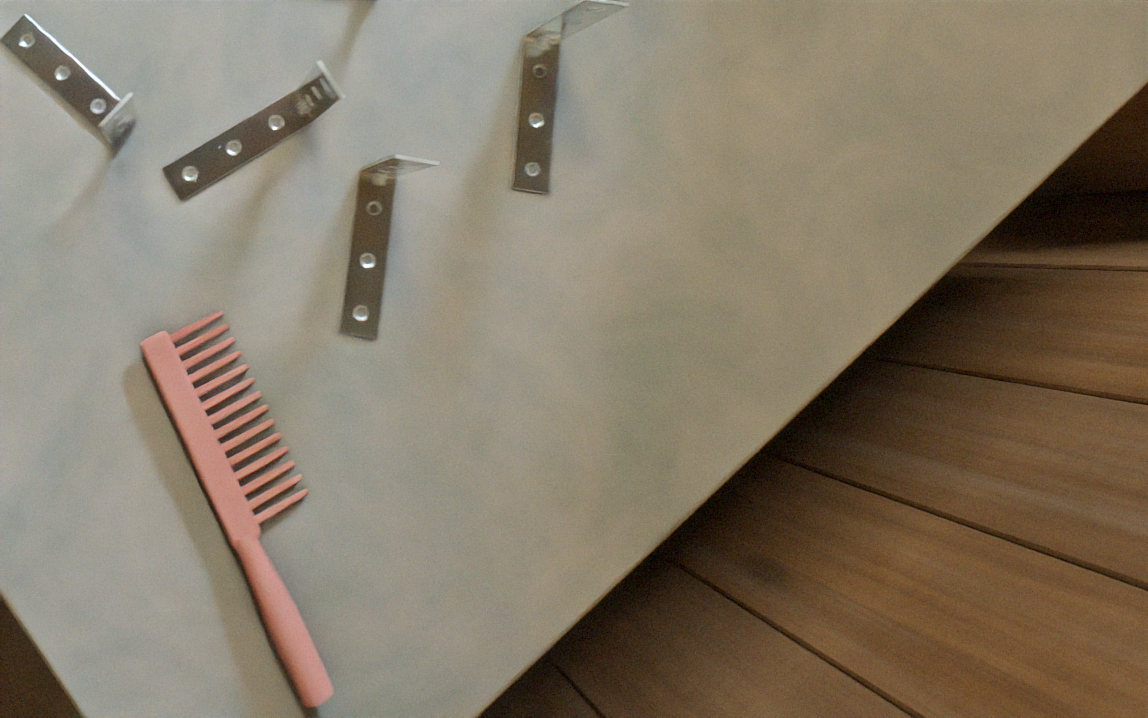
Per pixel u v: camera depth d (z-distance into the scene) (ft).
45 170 2.048
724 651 2.534
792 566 2.629
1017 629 2.028
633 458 1.923
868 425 2.913
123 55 2.106
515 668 1.836
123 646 1.841
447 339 1.974
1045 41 2.125
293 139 2.066
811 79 2.103
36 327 1.975
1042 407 2.503
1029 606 2.054
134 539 1.884
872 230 2.029
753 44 2.120
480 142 2.067
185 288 1.994
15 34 2.109
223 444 1.903
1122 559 2.001
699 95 2.093
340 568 1.874
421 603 1.861
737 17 2.134
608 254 2.014
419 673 1.833
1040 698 1.874
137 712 1.816
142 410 1.939
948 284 3.252
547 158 2.053
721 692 2.424
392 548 1.883
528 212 2.033
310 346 1.969
